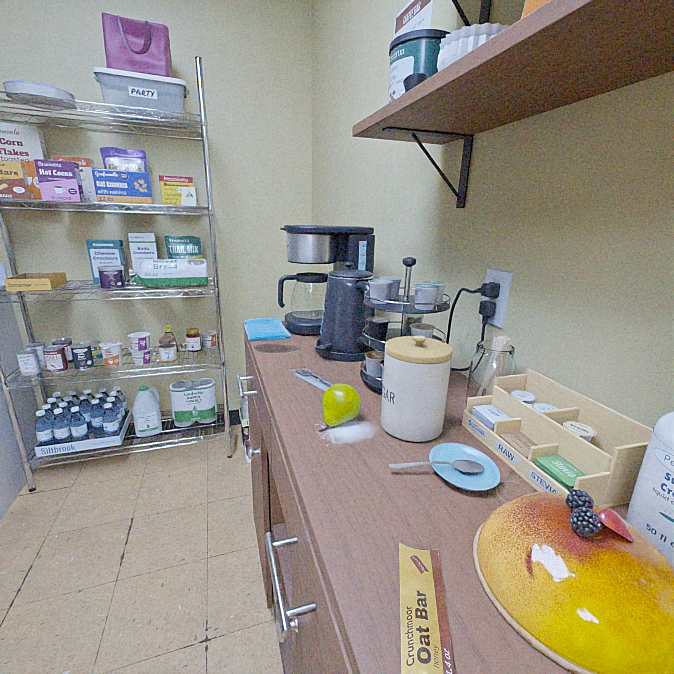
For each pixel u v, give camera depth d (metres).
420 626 0.331
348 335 0.959
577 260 0.612
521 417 0.608
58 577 1.369
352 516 0.465
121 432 1.891
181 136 1.828
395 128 0.762
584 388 0.617
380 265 1.318
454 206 0.902
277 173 2.018
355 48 1.388
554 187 0.643
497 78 0.499
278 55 1.862
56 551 1.472
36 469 1.932
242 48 1.809
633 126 0.523
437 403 0.604
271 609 1.268
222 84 1.826
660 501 0.402
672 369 0.499
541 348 0.692
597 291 0.585
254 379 1.021
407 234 1.124
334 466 0.558
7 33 1.558
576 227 0.610
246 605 1.279
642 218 0.519
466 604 0.363
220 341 1.838
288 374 0.882
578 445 0.512
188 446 2.141
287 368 0.917
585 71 0.475
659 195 0.499
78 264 1.865
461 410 0.733
